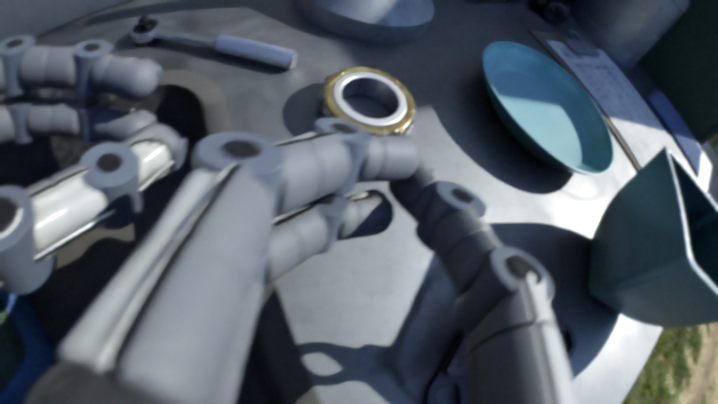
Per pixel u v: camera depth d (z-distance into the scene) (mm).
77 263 113
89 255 117
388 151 88
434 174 111
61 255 111
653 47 485
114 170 67
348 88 192
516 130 200
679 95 471
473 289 75
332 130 80
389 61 228
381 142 88
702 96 417
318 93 178
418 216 103
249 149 56
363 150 81
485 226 84
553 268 180
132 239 127
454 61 251
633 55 410
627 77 404
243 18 218
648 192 138
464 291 80
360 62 220
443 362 139
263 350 93
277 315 97
